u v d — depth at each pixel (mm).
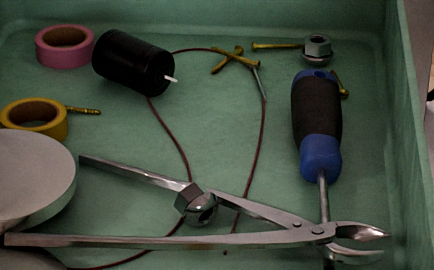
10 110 734
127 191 682
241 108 766
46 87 790
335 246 603
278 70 812
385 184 689
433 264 510
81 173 698
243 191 682
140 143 728
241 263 623
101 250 633
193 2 852
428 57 918
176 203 647
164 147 724
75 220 657
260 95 781
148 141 730
